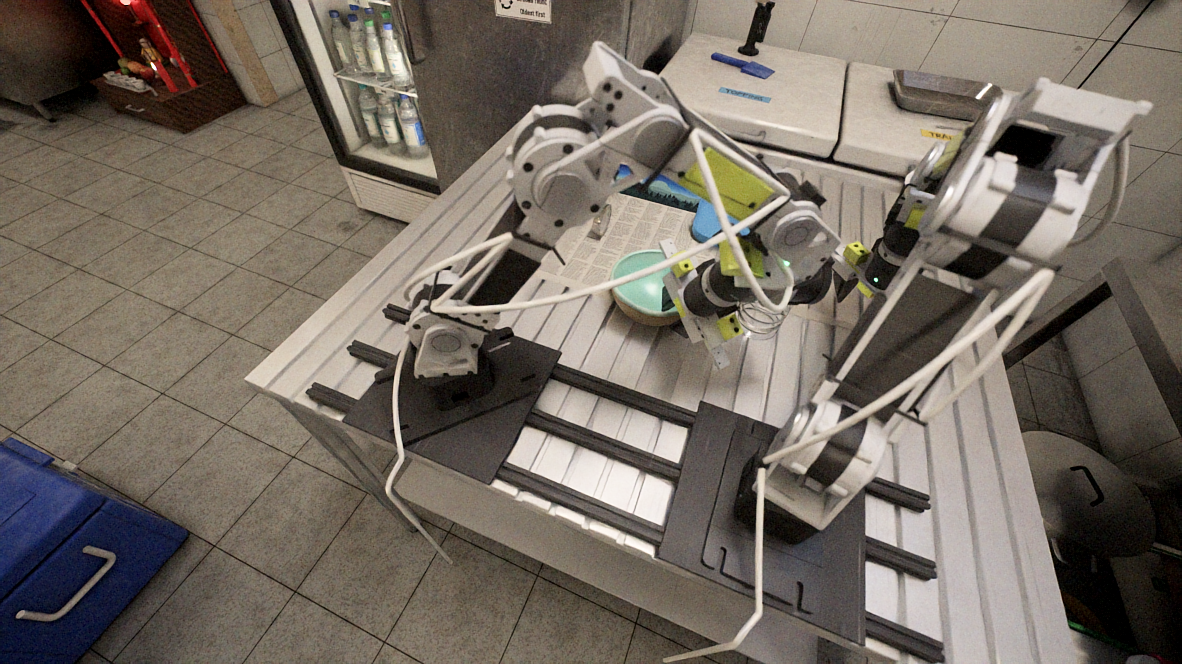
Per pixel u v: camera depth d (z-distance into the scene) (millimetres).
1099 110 293
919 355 379
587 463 597
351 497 1376
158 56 2738
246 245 2069
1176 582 1040
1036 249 305
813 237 436
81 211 2171
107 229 2098
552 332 736
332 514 1343
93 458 1419
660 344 729
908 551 525
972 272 339
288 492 1378
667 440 623
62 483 1009
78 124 2671
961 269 343
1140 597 1073
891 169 1145
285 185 2373
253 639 1144
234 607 1186
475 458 567
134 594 1173
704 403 632
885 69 1444
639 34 1191
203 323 1774
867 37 1491
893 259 609
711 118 1225
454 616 1193
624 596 1036
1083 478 1080
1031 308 311
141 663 1105
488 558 1285
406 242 861
